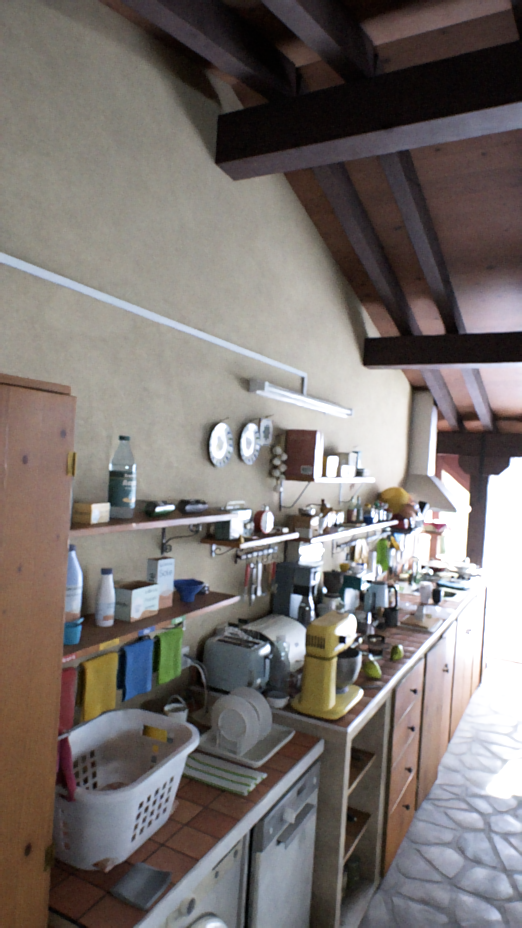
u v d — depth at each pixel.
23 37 1.603
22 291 1.651
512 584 6.011
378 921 2.494
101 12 1.844
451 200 2.957
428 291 3.815
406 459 5.455
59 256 1.758
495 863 2.914
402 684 2.793
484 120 2.022
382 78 2.119
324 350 3.583
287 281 3.090
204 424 2.490
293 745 2.117
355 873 2.608
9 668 1.134
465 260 3.424
